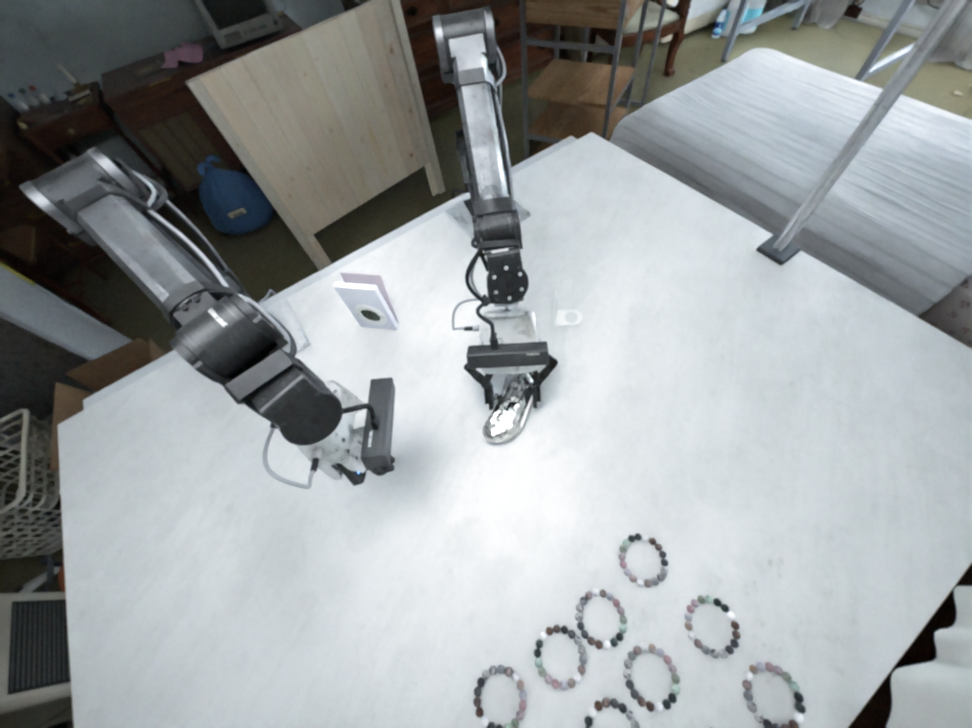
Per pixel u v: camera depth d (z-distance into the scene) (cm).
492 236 56.2
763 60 187.6
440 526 58.2
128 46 215.7
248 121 154.6
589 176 98.0
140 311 219.4
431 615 52.4
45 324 145.2
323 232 239.1
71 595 58.2
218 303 34.5
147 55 222.2
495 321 60.1
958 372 62.3
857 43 294.2
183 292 34.3
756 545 52.8
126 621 55.6
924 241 119.6
